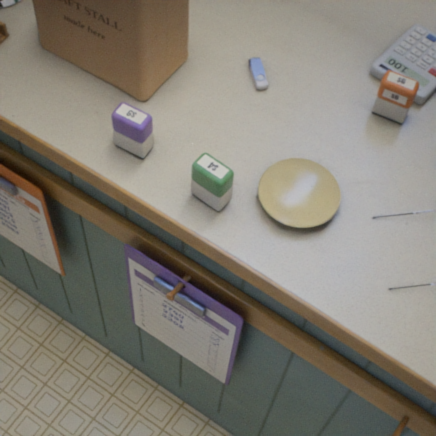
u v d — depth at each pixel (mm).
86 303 1715
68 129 1090
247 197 1044
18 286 1979
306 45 1149
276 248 1014
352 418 1278
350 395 1206
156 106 1104
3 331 1950
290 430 1538
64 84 1122
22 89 1120
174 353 1607
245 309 1156
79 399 1881
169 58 1086
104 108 1104
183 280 1170
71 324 1953
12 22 1173
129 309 1557
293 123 1091
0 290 1993
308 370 1232
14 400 1881
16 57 1144
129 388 1890
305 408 1382
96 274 1509
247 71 1129
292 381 1315
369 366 1080
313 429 1446
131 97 1111
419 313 978
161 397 1881
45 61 1140
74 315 1863
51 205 1354
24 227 1430
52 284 1763
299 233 1023
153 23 982
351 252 1012
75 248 1461
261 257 1009
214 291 1174
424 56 1120
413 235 1021
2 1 1175
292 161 1045
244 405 1595
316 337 1114
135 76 1060
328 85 1119
